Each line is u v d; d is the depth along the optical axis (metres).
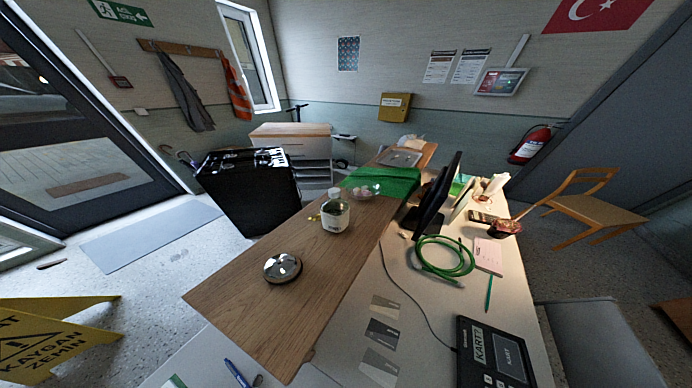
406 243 0.747
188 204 1.984
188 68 1.634
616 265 1.409
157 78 1.502
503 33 1.376
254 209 1.359
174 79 1.497
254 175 1.145
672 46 1.113
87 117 1.406
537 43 1.338
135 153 1.707
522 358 0.420
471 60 1.550
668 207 1.612
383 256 0.684
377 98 2.108
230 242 1.537
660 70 1.185
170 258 1.388
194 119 1.729
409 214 0.895
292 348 0.283
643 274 1.345
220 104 1.968
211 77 1.802
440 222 0.847
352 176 0.802
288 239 0.479
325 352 0.440
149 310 1.074
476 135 1.915
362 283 0.594
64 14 1.081
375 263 0.661
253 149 1.448
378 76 1.949
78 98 1.337
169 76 1.478
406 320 0.503
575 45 1.271
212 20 1.634
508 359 0.417
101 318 1.034
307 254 0.438
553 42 1.303
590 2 1.140
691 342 0.934
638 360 0.409
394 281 0.598
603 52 1.240
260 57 2.217
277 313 0.326
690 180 1.454
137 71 1.399
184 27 1.509
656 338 1.000
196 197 2.115
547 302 0.638
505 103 1.641
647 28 1.115
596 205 1.443
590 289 1.237
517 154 1.755
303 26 1.943
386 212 0.587
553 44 1.309
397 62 1.791
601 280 1.296
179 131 1.769
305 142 1.763
